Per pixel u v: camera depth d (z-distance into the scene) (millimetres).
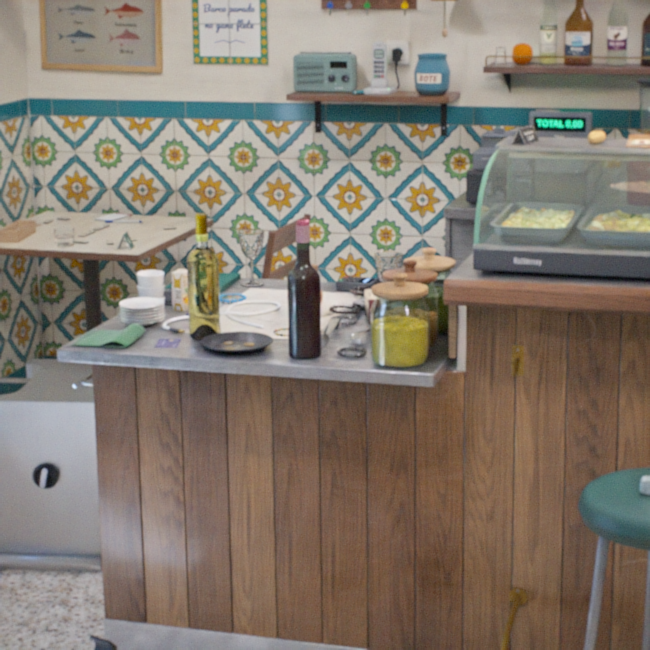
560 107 5672
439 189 5869
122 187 6229
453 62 5742
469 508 3657
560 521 3602
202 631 3933
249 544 3842
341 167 5956
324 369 3525
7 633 4215
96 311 5851
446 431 3629
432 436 3641
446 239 5310
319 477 3748
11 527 4631
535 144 3621
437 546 3703
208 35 5974
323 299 4157
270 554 3832
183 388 3791
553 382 3529
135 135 6161
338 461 3723
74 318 6426
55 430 4544
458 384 3593
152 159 6165
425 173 5871
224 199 6119
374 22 5789
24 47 6199
